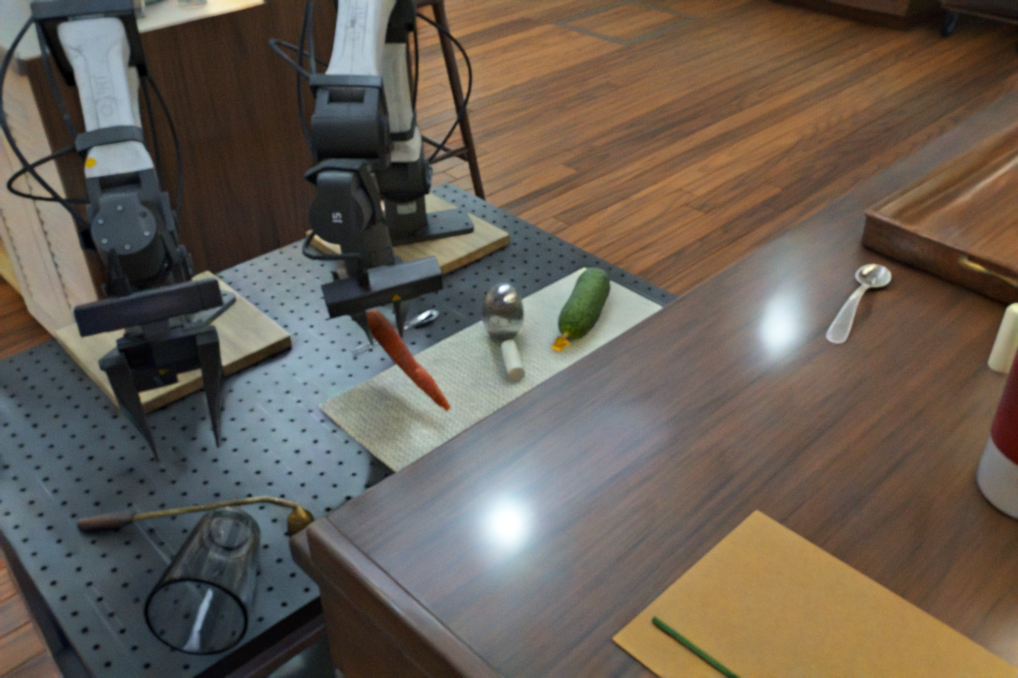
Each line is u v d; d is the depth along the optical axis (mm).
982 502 689
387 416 1107
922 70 4061
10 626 1733
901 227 950
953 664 575
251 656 869
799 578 631
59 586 910
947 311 894
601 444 747
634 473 719
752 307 904
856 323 880
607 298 1309
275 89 1944
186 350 905
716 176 3237
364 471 1036
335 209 952
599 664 581
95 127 967
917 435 750
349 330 1261
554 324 1258
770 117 3658
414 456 1049
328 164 975
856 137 3491
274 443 1076
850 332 868
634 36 4494
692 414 775
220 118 1884
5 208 2152
